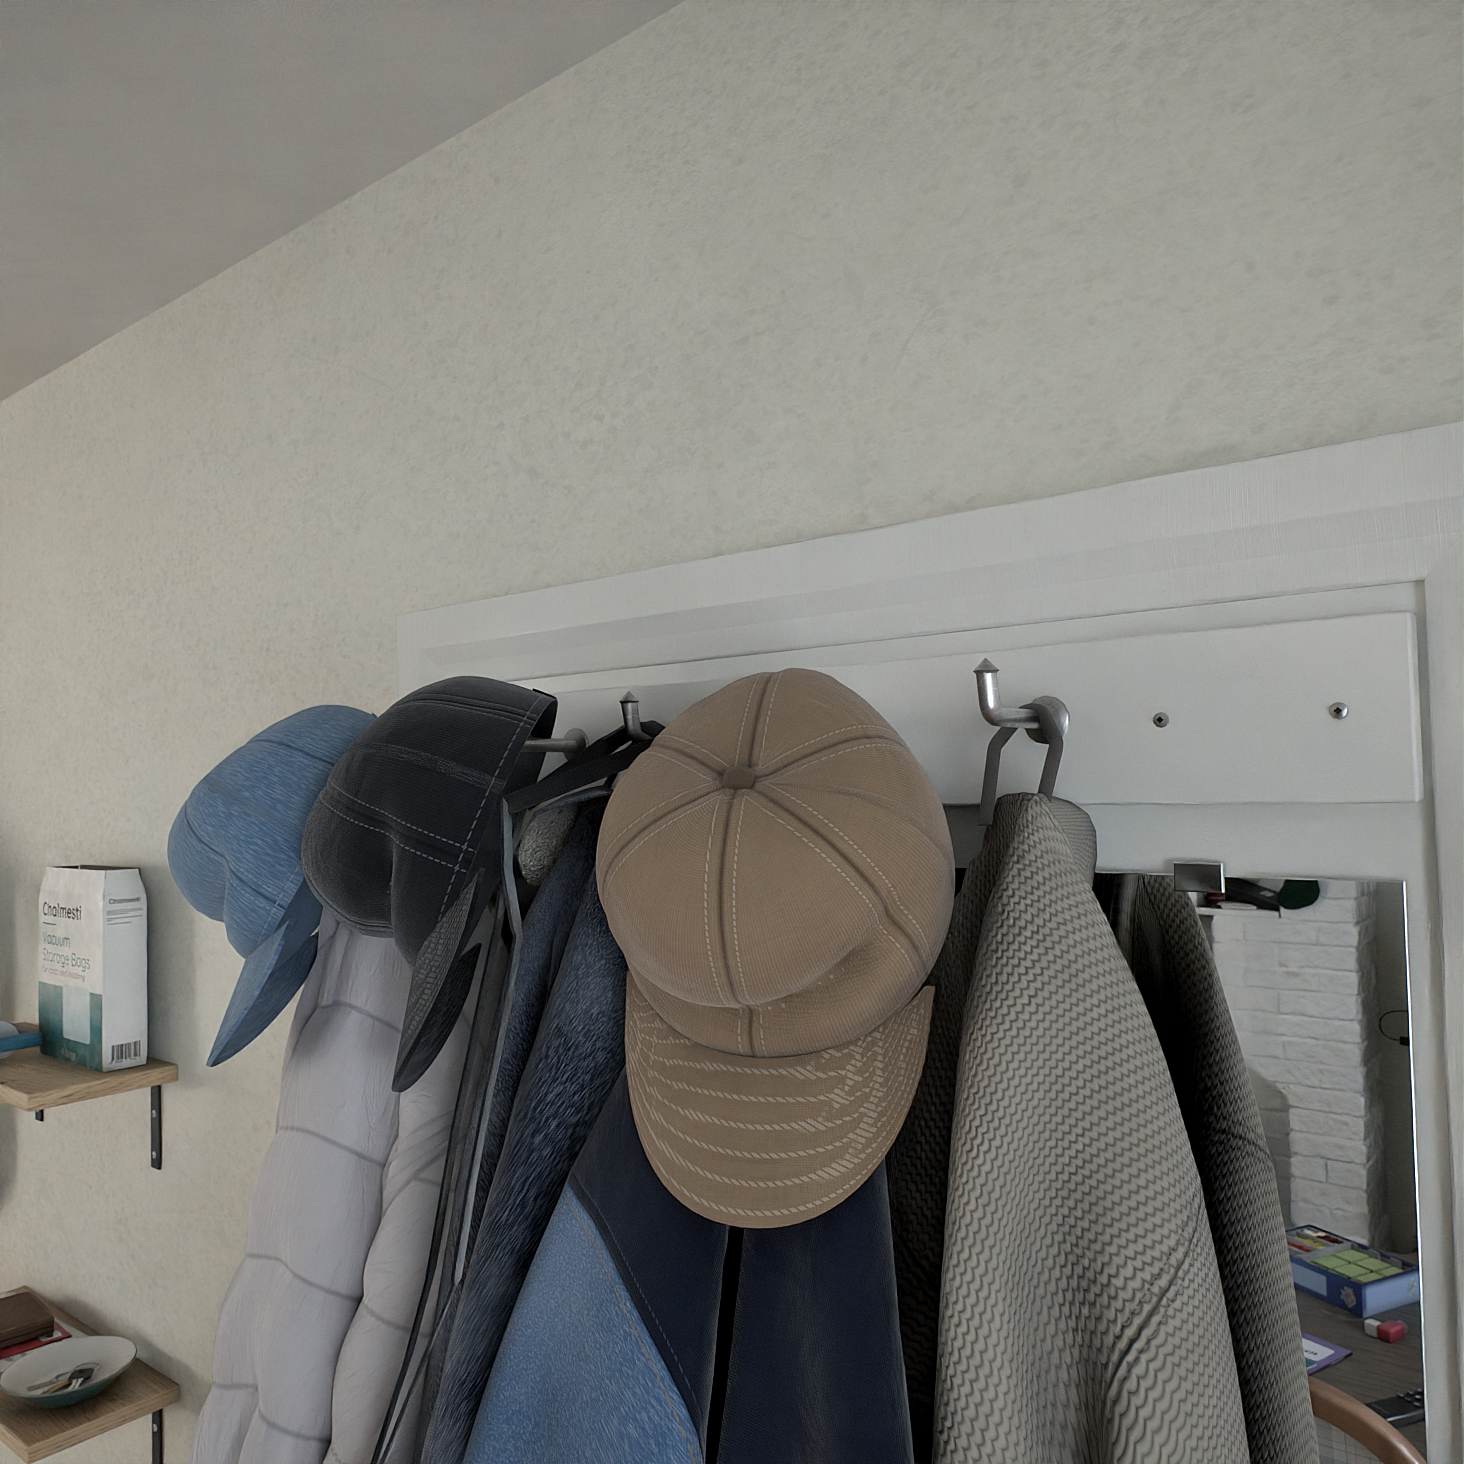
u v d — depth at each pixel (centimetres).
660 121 83.3
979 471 67.1
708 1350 53.3
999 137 66.6
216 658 122.5
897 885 51.6
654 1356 52.8
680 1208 55.1
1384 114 54.2
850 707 55.4
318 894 72.3
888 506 70.9
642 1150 57.0
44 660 150.7
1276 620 56.3
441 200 99.3
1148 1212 51.3
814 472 74.4
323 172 103.6
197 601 125.2
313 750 79.9
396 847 67.6
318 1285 77.6
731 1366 53.2
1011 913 54.6
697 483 80.6
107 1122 137.2
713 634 77.6
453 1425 59.0
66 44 85.3
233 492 120.7
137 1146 132.3
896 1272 59.7
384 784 67.8
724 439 79.1
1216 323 58.9
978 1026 53.8
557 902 69.5
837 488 73.3
